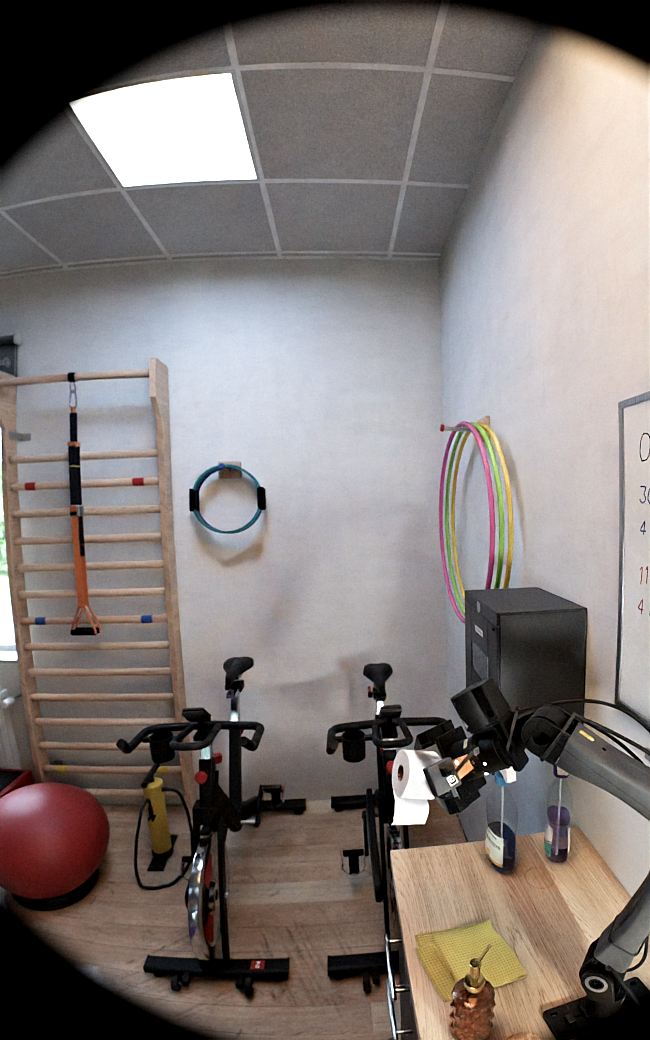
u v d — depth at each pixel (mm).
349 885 1997
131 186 1728
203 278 2424
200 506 2502
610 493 987
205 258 2396
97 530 2453
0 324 2320
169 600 2371
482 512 1917
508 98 1358
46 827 1717
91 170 1587
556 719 643
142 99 1263
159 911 1790
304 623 2598
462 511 2238
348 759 1623
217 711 2580
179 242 2218
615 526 973
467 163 1731
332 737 1621
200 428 2476
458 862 1030
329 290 2496
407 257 2504
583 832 1105
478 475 1957
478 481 1960
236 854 2191
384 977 1516
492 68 1245
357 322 2522
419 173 1795
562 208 1103
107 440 2429
